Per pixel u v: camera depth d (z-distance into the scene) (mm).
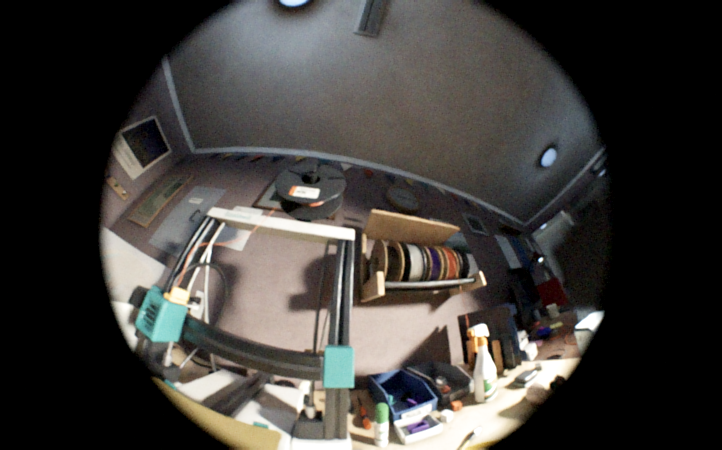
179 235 411
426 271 459
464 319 417
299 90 741
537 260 570
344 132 1064
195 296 307
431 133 1014
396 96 796
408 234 699
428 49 454
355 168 1220
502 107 631
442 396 157
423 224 628
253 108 782
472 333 222
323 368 127
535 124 591
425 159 1237
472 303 593
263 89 672
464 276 497
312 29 364
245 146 1061
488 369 149
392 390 260
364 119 969
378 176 1218
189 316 101
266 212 685
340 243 301
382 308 517
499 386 117
